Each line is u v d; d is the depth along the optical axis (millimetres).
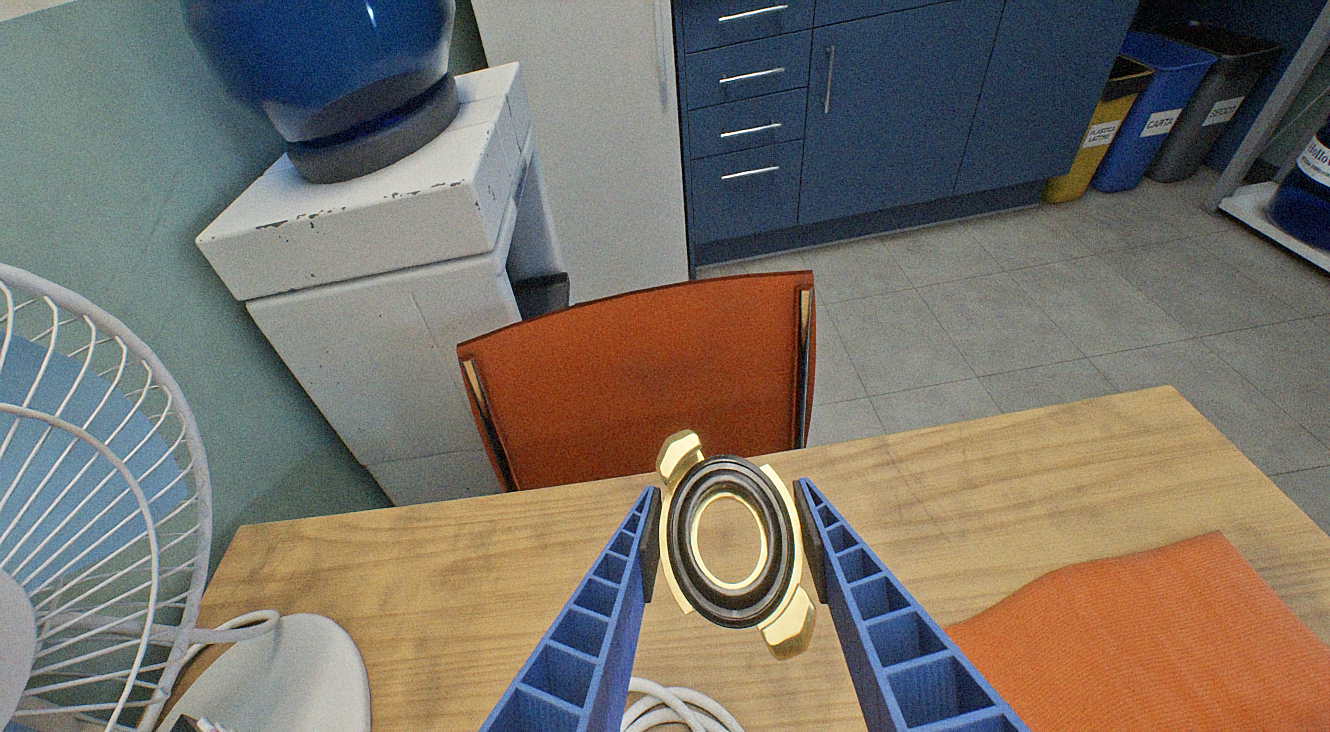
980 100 1371
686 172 1474
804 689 300
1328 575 283
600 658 80
